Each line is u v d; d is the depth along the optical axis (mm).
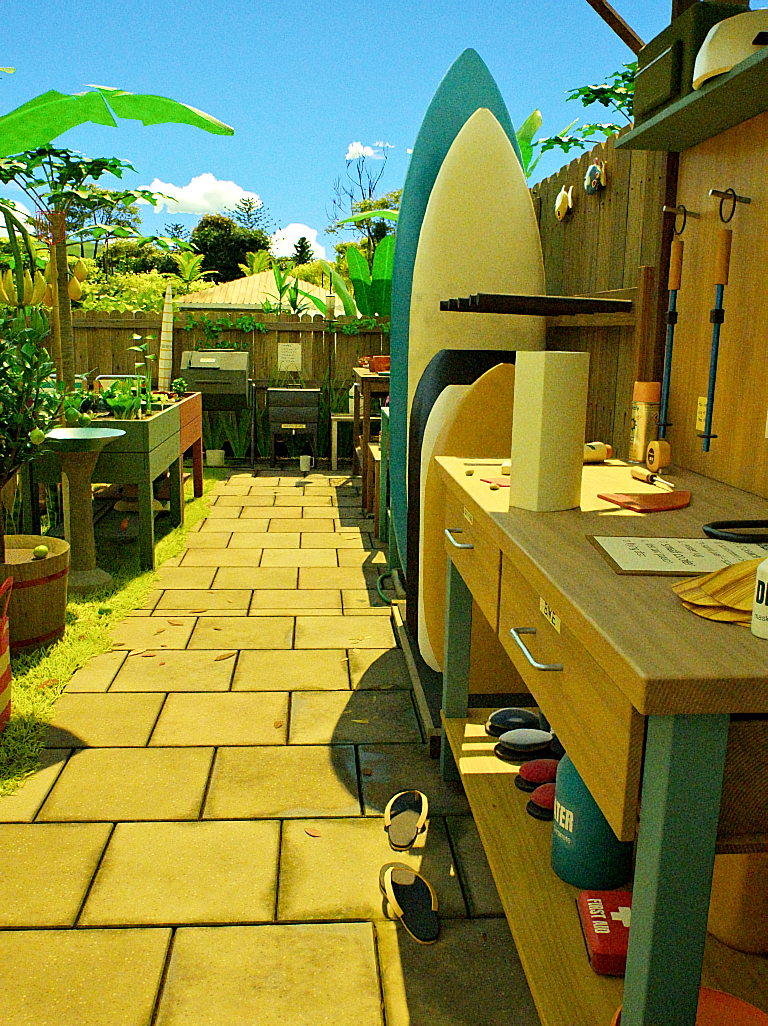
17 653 3176
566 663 1163
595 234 2970
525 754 2133
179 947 1719
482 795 1962
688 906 907
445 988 1625
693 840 892
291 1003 1581
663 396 2155
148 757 2487
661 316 2275
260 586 4177
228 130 3429
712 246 2008
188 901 1860
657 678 833
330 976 1651
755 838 974
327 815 2209
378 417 7720
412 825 2147
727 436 1936
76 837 2085
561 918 1547
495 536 1514
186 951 1709
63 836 2087
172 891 1892
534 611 1334
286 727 2705
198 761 2471
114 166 5533
